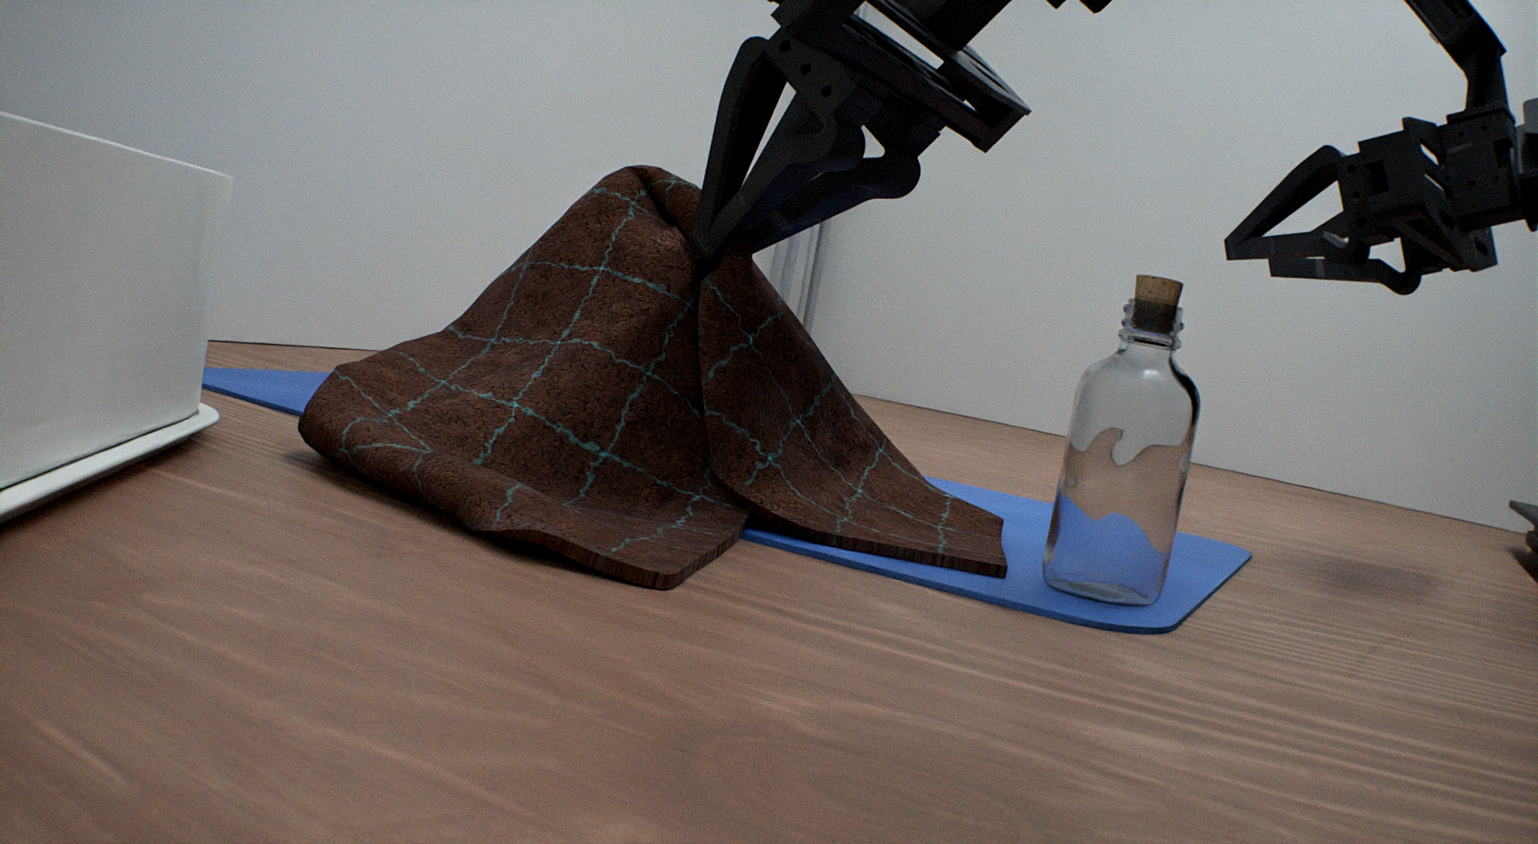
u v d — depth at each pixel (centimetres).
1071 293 125.2
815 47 37.0
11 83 58.1
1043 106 126.2
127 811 14.0
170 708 17.6
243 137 73.4
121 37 63.6
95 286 28.4
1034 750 23.4
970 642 31.5
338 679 20.6
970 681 27.7
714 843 17.0
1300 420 114.7
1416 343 109.4
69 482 26.8
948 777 21.2
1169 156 120.3
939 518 45.8
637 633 27.2
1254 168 116.4
